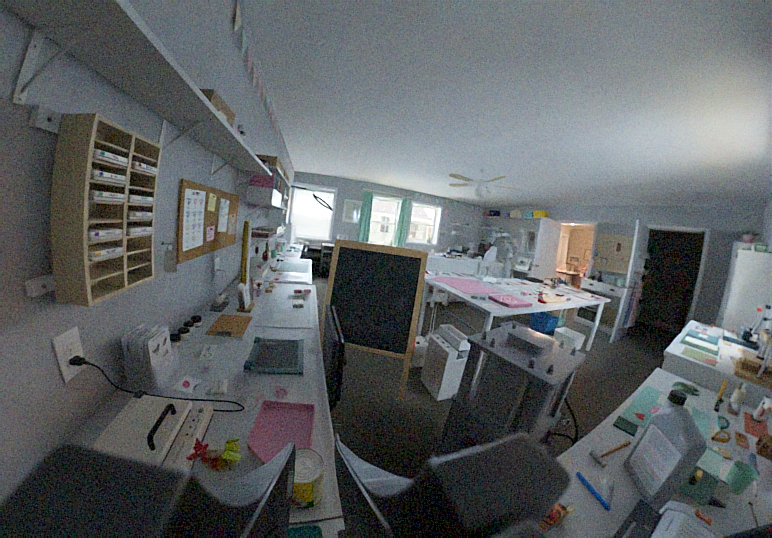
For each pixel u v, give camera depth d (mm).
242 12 799
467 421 924
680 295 3006
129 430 271
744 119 584
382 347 1668
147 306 580
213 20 611
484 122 1888
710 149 993
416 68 1309
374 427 1281
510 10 725
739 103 529
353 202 5767
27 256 194
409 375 1920
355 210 5811
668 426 277
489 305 1711
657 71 695
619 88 941
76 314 304
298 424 501
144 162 447
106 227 353
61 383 238
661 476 235
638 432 440
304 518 276
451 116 1903
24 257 188
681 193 1936
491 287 2416
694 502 181
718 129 783
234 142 818
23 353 170
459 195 5876
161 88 377
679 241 3376
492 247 4441
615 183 2429
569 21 674
